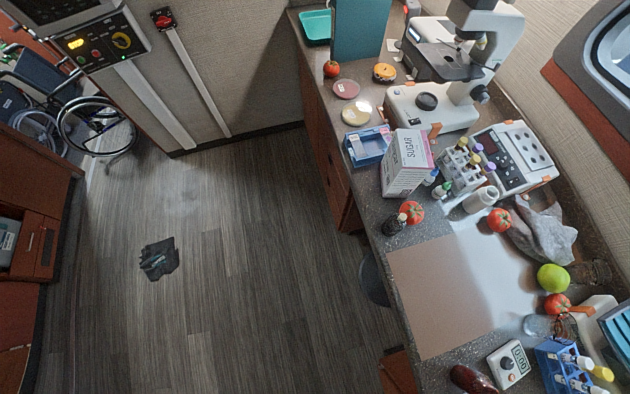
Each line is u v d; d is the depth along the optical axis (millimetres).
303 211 1482
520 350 369
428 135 584
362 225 1256
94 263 1349
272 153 1675
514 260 463
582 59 374
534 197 528
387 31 835
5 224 995
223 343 1169
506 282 445
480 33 376
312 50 780
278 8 939
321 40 781
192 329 1197
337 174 890
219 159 1665
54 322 1173
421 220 482
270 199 1522
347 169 575
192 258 1366
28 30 1374
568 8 369
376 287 1250
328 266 1337
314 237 1410
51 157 1345
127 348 1140
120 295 1267
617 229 385
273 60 1187
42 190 1249
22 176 1112
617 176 370
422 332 415
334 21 608
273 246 1391
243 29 987
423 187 545
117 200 1544
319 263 1345
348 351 1148
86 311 1216
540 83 501
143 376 1080
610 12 314
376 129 578
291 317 1225
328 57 760
